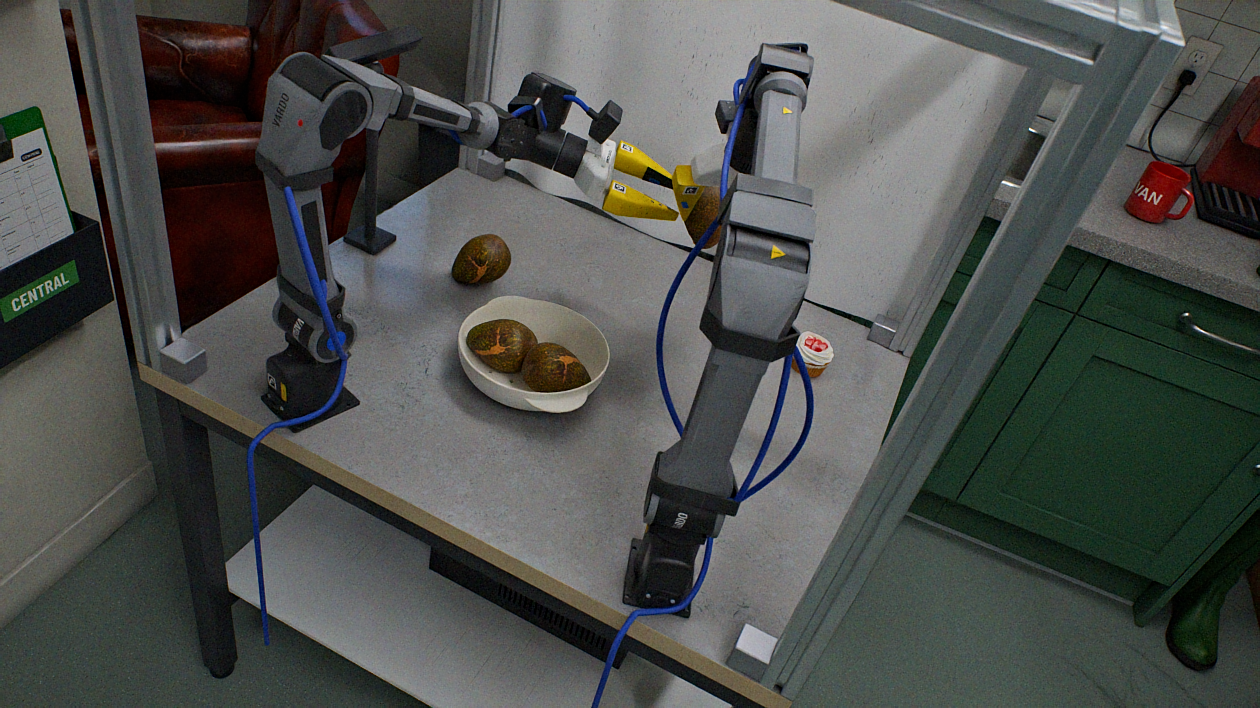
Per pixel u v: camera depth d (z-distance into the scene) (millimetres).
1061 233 584
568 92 1149
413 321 1302
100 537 1727
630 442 1200
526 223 1579
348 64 926
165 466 1913
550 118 1157
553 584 1010
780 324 799
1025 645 2026
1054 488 2021
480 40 1534
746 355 802
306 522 1595
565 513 1080
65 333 1466
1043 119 2089
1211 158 1883
